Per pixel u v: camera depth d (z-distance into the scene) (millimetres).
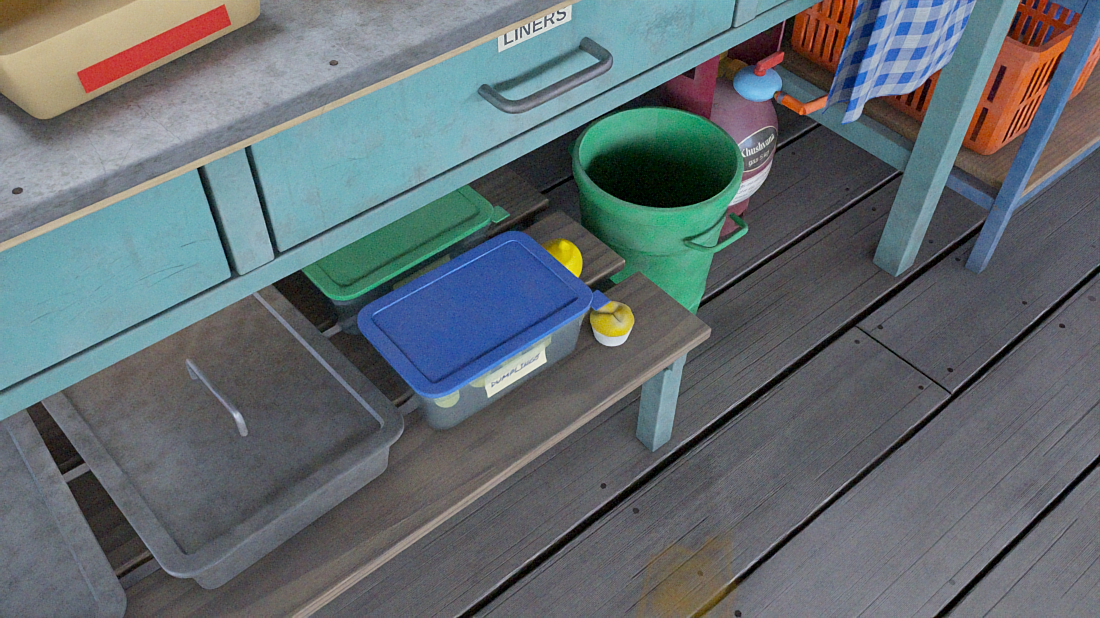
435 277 1147
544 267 1162
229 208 639
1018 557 1280
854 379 1475
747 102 1516
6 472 975
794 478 1355
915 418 1428
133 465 982
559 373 1166
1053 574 1265
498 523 1303
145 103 580
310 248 707
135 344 653
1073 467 1377
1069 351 1519
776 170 1805
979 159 1576
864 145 1552
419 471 1071
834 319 1560
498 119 761
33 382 619
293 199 671
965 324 1553
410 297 1126
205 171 613
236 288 683
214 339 1094
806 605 1232
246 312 1122
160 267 632
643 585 1245
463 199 1242
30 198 522
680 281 1414
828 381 1471
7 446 996
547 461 1370
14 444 997
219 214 639
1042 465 1378
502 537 1289
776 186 1775
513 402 1136
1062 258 1657
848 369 1488
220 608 962
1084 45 1314
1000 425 1423
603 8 767
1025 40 1738
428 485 1059
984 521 1317
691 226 1325
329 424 1018
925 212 1528
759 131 1535
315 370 1066
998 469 1372
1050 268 1640
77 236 580
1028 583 1256
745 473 1359
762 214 1723
